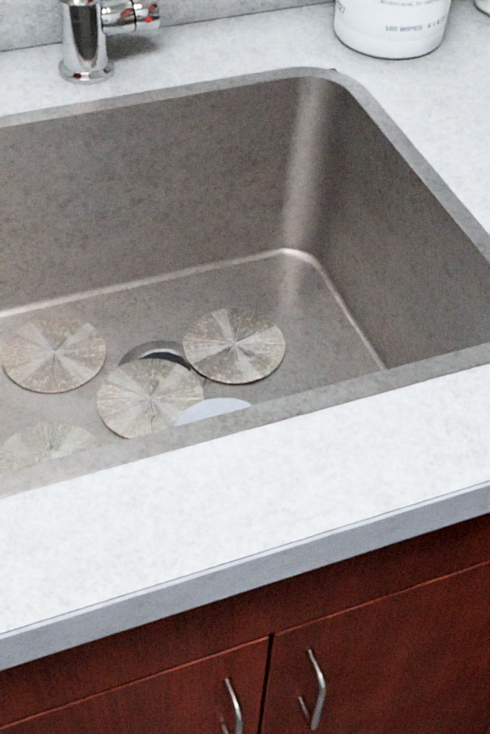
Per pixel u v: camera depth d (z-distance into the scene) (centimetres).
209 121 90.3
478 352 66.6
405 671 91.5
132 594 53.2
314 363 93.6
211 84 88.8
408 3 88.6
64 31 85.5
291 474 59.1
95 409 88.6
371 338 95.4
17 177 86.9
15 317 96.3
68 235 93.3
